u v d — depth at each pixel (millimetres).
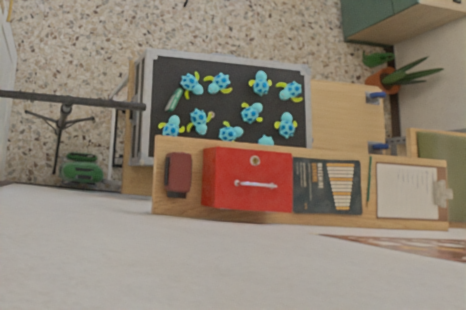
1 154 2376
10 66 2430
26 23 2767
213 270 352
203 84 1678
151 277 309
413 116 2434
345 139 1841
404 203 967
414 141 1142
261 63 1694
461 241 693
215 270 352
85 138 2611
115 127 2596
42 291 247
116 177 2561
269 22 2763
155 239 532
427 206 965
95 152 2593
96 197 1643
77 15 2777
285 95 1627
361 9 2496
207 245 510
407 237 757
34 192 1559
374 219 964
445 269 389
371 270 380
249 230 750
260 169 910
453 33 2161
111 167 2574
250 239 605
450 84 2165
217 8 2784
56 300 231
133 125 1822
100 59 2714
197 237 587
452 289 294
